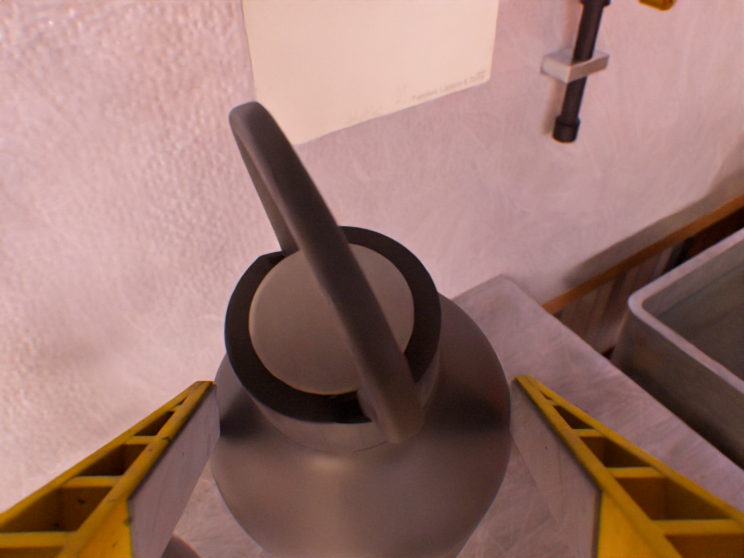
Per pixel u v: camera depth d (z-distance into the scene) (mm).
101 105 427
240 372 103
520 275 905
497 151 707
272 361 102
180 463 110
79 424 585
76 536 77
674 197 1055
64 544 76
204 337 612
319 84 516
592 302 1494
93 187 458
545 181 799
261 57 473
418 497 127
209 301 589
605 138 822
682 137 945
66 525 91
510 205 785
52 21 382
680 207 1094
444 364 130
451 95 614
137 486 91
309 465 122
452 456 129
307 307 107
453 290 825
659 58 785
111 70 418
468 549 578
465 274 819
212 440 133
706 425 836
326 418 98
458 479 131
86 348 539
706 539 77
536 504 610
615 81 759
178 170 490
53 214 453
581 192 868
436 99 605
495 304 822
